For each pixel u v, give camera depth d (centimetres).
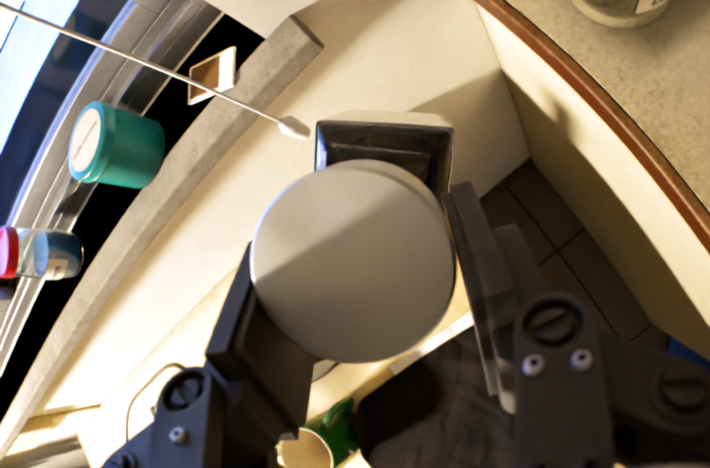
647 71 26.6
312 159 52.3
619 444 5.1
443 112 60.3
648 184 34.0
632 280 83.0
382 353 8.2
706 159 24.2
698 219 24.5
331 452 44.7
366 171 7.4
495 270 6.5
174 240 49.9
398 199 7.4
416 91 51.7
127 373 78.6
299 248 8.0
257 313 8.3
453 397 47.4
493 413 44.7
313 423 48.0
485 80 58.6
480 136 76.1
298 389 9.1
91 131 32.8
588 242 104.5
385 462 50.8
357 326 8.1
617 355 5.1
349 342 8.2
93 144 32.3
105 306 52.8
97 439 86.3
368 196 7.5
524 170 114.1
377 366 52.7
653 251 48.3
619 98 27.8
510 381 6.2
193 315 69.5
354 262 7.8
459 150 76.2
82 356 60.8
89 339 57.6
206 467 5.6
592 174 54.5
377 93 47.7
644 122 26.8
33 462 98.2
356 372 54.0
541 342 5.5
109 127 32.0
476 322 6.6
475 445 45.4
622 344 5.2
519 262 7.6
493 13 35.4
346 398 49.4
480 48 50.5
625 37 27.4
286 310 8.3
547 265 109.8
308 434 53.2
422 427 48.9
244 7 28.7
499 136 81.6
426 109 56.9
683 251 35.4
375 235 7.7
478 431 45.4
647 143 26.7
